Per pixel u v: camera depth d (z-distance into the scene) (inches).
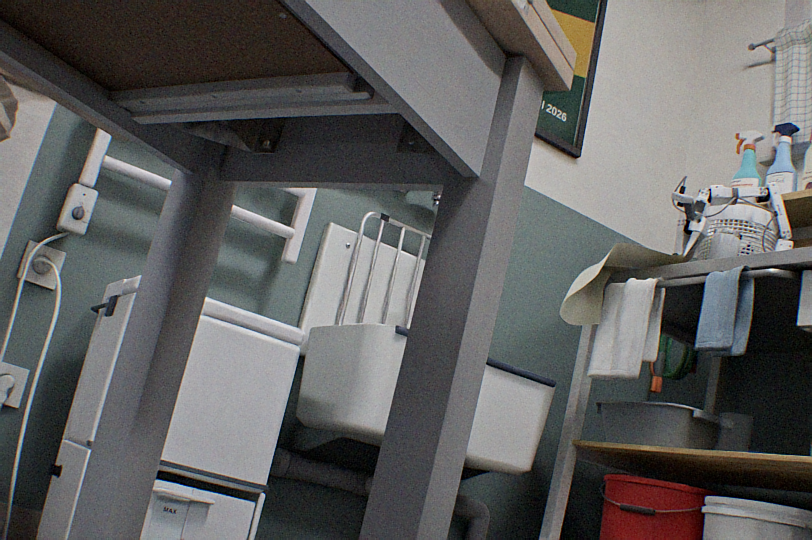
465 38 29.50
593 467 96.69
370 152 34.88
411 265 84.37
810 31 94.82
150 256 37.90
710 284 66.63
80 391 62.50
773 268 65.64
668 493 71.64
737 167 102.32
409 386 29.66
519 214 93.80
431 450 28.48
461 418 29.65
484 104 31.06
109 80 33.34
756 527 62.46
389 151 34.44
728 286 64.87
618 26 105.44
